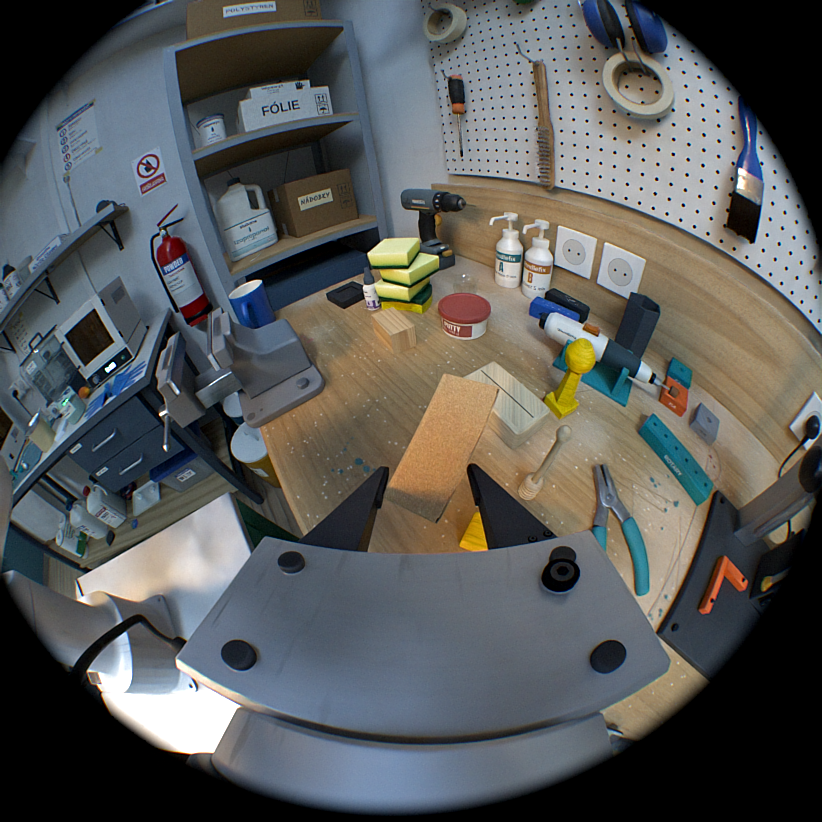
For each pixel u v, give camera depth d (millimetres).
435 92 412
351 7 274
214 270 1010
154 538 211
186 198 745
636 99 121
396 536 222
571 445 257
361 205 1001
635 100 124
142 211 640
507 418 262
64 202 324
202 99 489
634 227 270
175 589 166
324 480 274
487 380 304
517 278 508
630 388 286
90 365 500
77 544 533
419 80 410
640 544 142
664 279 263
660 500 171
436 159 569
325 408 351
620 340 338
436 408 131
